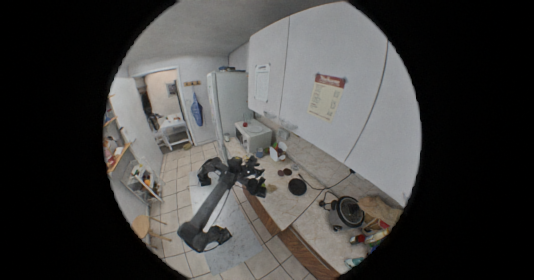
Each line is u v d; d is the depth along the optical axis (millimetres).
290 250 770
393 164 212
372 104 252
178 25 513
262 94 806
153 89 2028
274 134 1331
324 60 348
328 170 783
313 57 382
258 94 854
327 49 316
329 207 652
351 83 295
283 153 1066
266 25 754
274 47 545
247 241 457
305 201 718
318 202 702
